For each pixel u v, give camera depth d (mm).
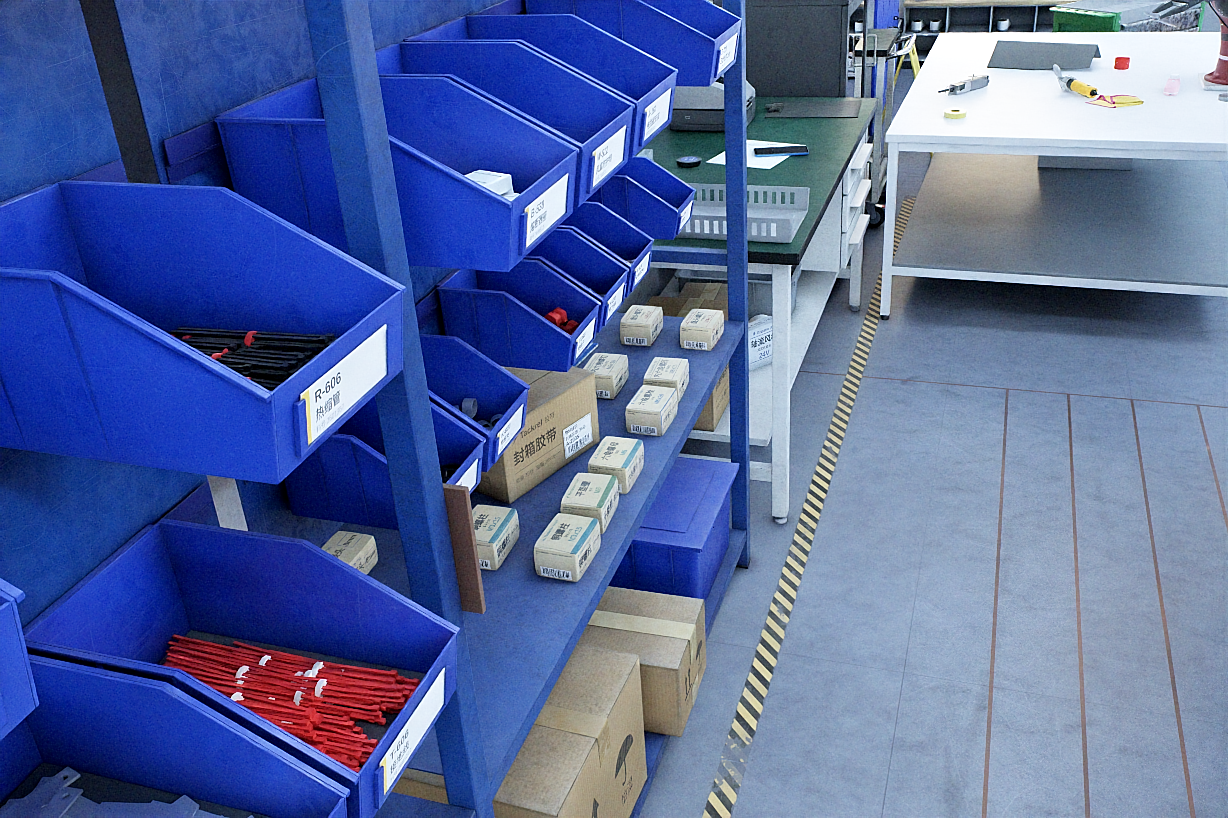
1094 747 2322
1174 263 3987
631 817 2084
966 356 3951
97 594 1091
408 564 1219
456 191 1147
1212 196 4587
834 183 3175
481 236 1162
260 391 777
